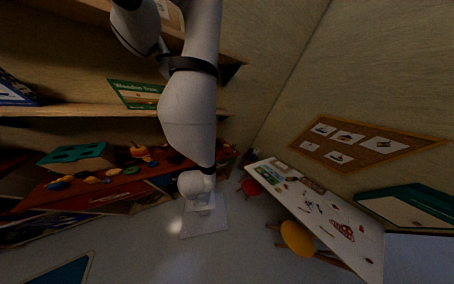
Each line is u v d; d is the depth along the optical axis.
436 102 0.456
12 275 0.584
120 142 0.680
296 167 1.148
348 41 0.589
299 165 1.109
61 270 0.618
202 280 0.658
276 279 0.703
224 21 0.462
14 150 0.482
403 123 0.537
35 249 0.676
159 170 0.603
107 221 0.854
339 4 0.572
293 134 1.045
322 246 0.903
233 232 0.905
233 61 0.488
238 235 0.891
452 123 0.445
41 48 0.327
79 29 0.331
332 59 0.661
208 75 0.104
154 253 0.732
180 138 0.132
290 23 0.585
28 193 0.436
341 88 0.672
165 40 0.364
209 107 0.124
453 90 0.423
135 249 0.737
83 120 0.510
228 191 1.270
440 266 0.892
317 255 0.703
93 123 0.537
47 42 0.324
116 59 0.410
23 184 0.433
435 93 0.452
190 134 0.130
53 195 0.413
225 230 0.910
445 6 0.388
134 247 0.745
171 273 0.666
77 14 0.279
